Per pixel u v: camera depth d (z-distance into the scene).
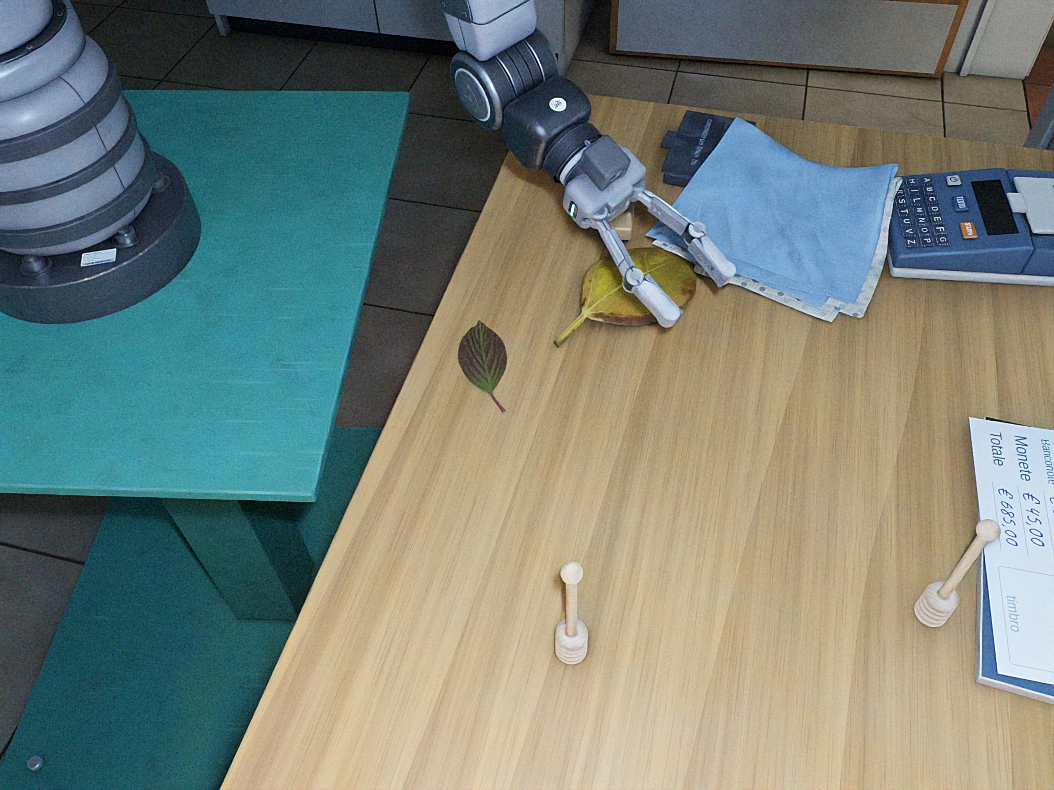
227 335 0.768
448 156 2.127
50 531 1.491
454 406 0.693
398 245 1.928
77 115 0.687
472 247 0.810
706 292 0.766
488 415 0.687
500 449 0.666
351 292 0.799
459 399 0.697
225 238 0.850
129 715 1.277
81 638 1.354
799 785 0.510
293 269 0.820
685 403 0.689
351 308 0.786
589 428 0.676
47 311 0.769
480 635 0.573
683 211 0.823
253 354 0.754
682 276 0.771
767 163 0.848
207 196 0.891
